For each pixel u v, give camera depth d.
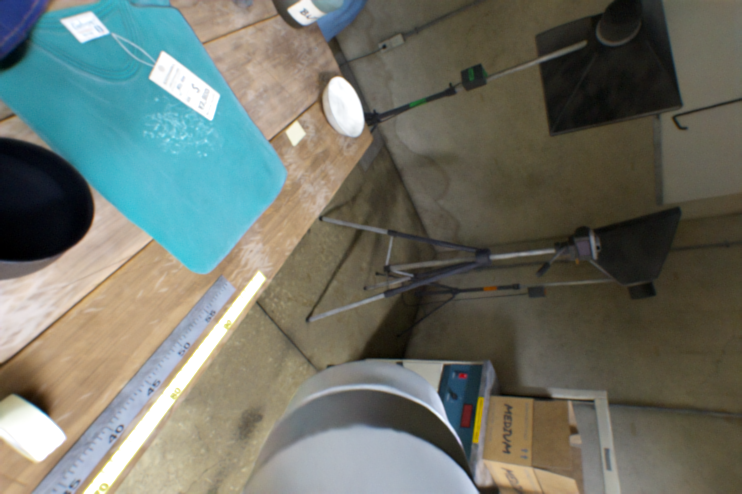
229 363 1.460
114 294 0.380
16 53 0.332
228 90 0.528
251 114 0.576
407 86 2.547
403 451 0.096
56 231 0.340
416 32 2.282
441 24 2.234
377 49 2.448
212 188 0.487
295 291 1.830
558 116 1.529
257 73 0.599
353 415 0.109
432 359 2.550
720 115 1.979
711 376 1.767
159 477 1.187
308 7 0.644
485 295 2.802
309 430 0.107
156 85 0.442
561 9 2.005
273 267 0.572
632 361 1.972
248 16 0.599
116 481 0.360
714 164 2.141
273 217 0.586
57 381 0.332
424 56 2.384
